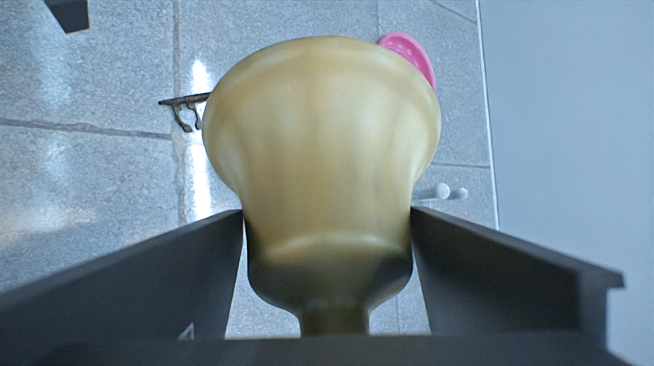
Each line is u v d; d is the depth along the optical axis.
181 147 0.327
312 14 0.436
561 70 0.572
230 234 0.093
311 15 0.434
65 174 0.273
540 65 0.598
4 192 0.251
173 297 0.058
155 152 0.313
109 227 0.287
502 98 0.648
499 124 0.652
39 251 0.259
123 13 0.309
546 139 0.588
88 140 0.284
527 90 0.614
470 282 0.063
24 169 0.259
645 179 0.488
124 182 0.296
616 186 0.513
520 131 0.622
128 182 0.298
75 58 0.285
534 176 0.602
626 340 0.501
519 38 0.626
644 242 0.488
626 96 0.506
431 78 0.522
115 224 0.289
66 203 0.272
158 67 0.322
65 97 0.278
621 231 0.508
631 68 0.502
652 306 0.480
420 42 0.561
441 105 0.578
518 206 0.622
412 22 0.554
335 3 0.460
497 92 0.656
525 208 0.613
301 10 0.426
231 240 0.094
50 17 0.278
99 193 0.285
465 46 0.641
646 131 0.488
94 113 0.289
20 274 0.252
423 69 0.526
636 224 0.495
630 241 0.500
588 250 0.539
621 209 0.508
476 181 0.617
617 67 0.515
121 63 0.304
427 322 0.504
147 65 0.316
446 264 0.076
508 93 0.640
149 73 0.317
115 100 0.299
